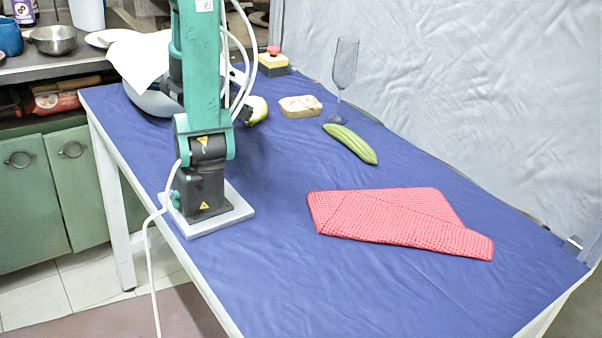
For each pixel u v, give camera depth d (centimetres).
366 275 73.5
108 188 132.4
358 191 92.0
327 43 128.8
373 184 95.1
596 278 90.6
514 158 90.1
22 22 142.4
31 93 148.9
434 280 74.0
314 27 130.7
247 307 66.0
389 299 69.8
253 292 68.4
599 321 92.4
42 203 144.2
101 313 150.3
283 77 137.6
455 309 69.3
